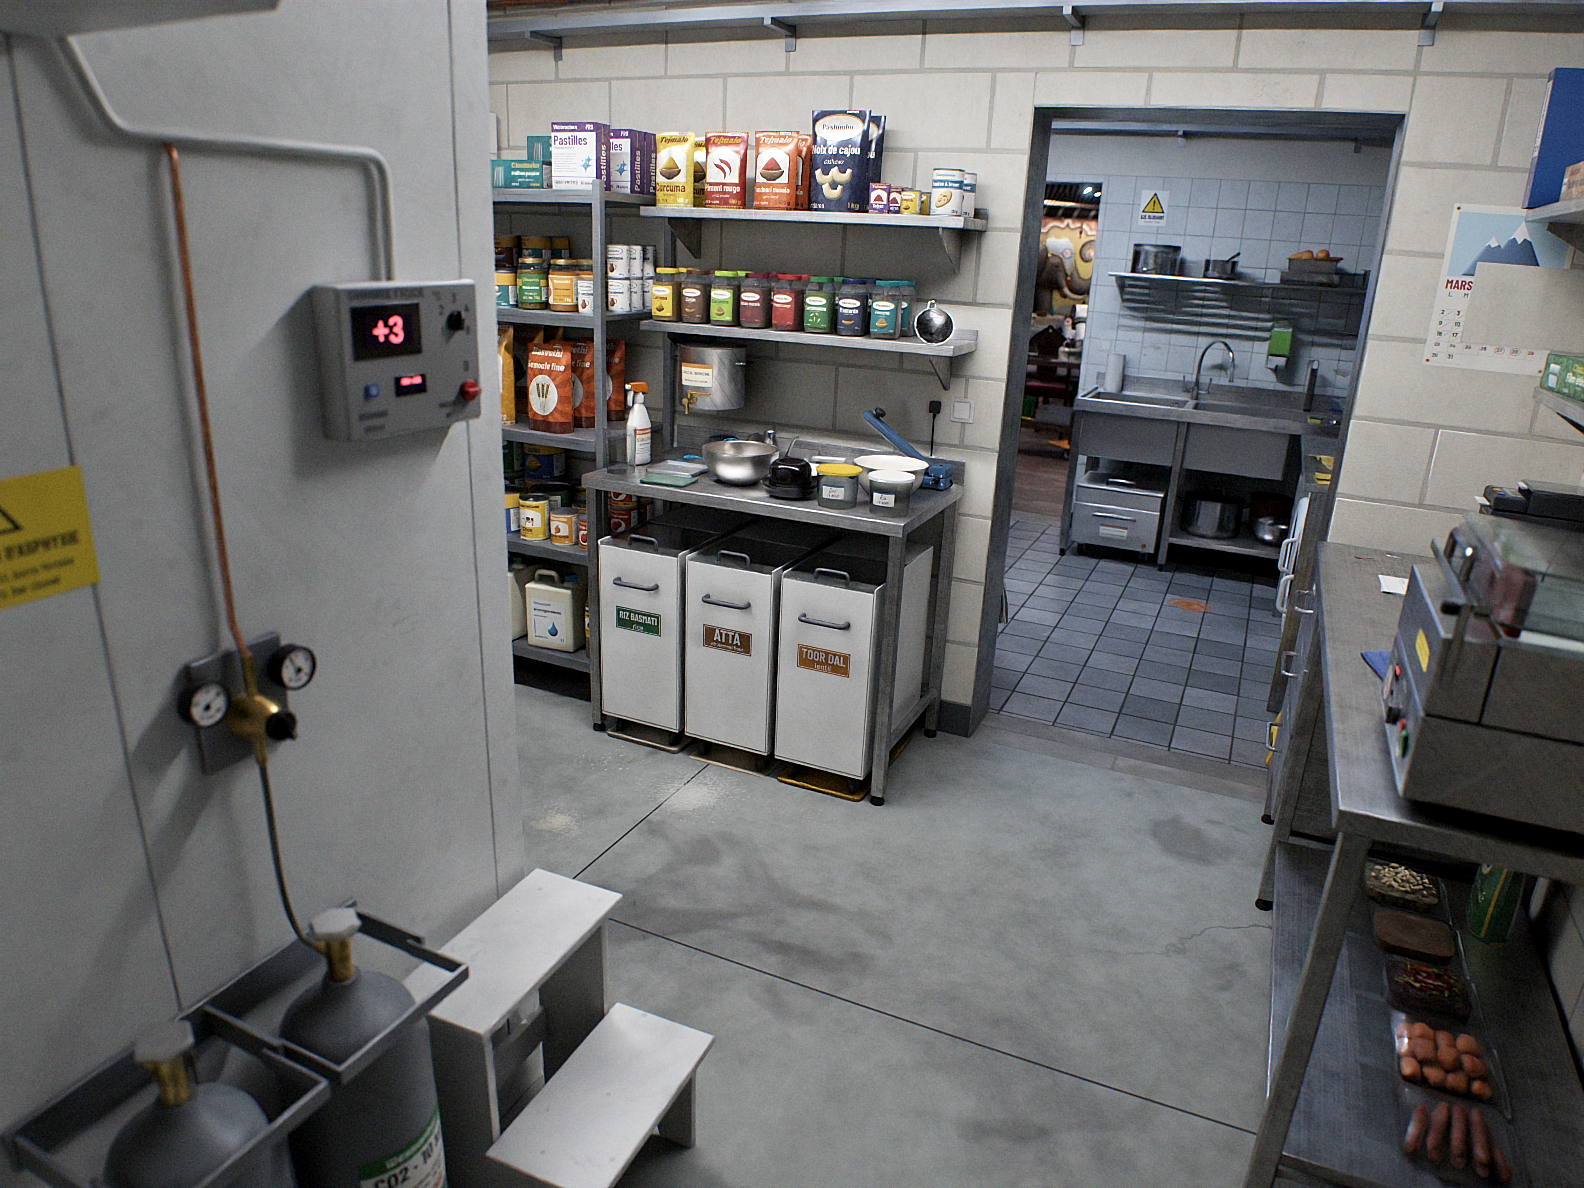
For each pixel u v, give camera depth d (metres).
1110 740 3.683
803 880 2.793
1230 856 2.986
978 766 3.454
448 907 1.745
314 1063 1.245
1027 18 2.916
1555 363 2.166
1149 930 2.640
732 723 3.297
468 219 1.509
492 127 3.686
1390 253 2.712
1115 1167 1.931
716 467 3.157
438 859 1.701
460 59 1.434
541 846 2.887
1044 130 3.134
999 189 3.086
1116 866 2.917
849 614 3.012
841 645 3.052
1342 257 5.467
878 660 3.090
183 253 1.103
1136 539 5.739
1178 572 5.697
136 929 1.207
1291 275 5.319
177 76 1.072
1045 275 15.691
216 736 1.254
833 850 2.938
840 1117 2.026
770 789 3.250
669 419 3.746
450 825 1.715
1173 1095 2.108
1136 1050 2.230
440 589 1.597
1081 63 2.892
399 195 1.383
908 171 3.183
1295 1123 1.767
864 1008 2.328
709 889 2.734
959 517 3.434
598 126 3.146
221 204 1.149
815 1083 2.108
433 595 1.585
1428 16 2.435
